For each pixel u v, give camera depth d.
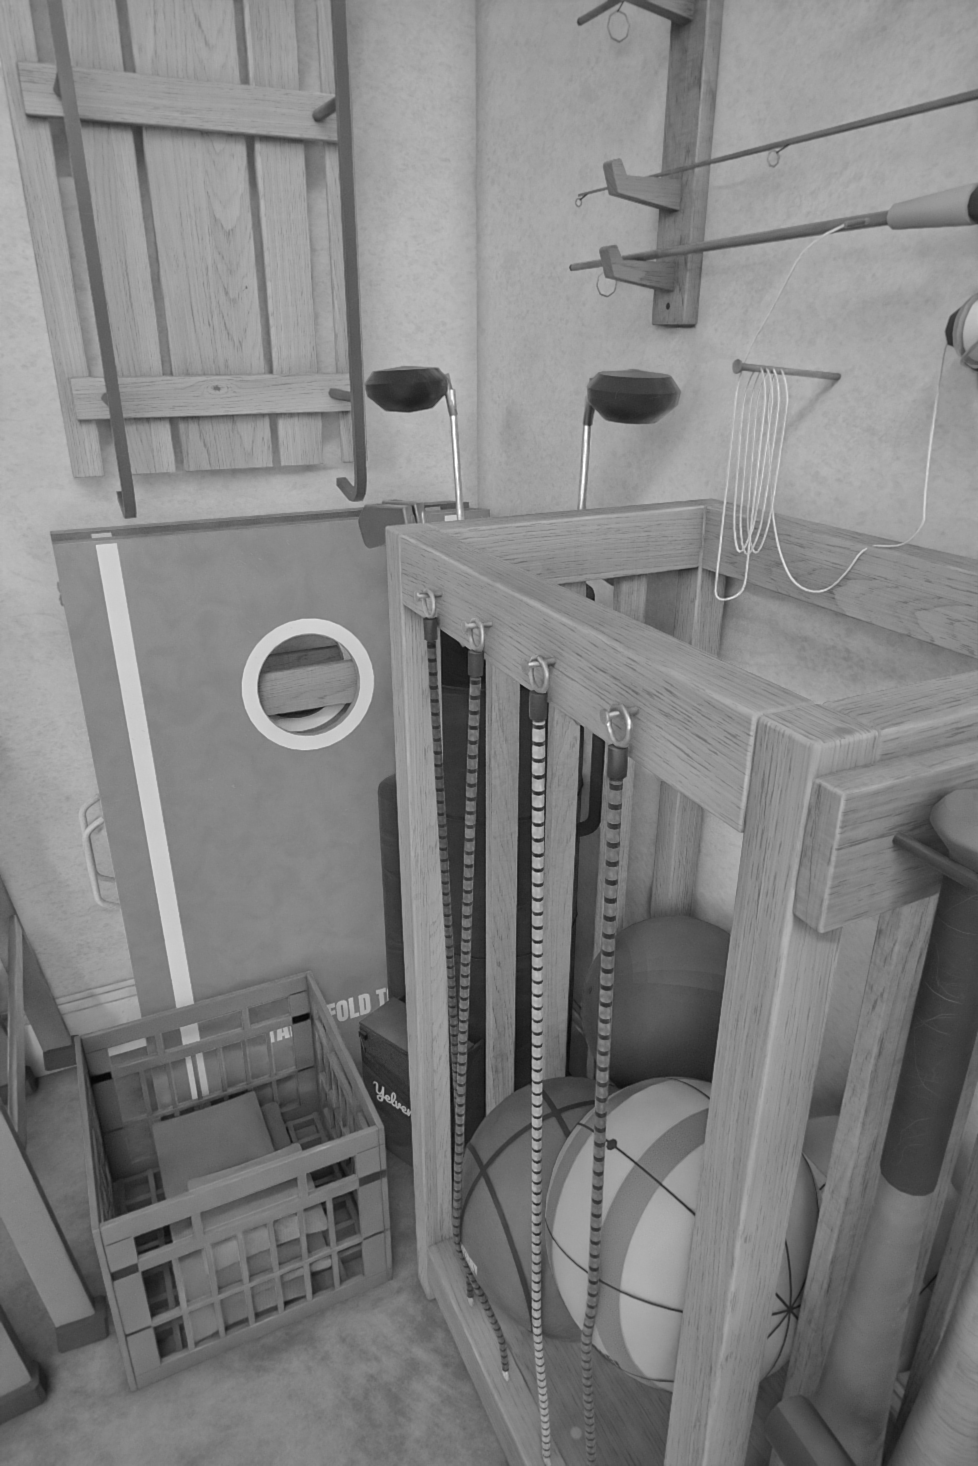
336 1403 1.085
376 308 1.366
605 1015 0.565
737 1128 0.489
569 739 0.980
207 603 1.253
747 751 0.429
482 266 1.390
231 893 1.371
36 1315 1.182
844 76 0.764
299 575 1.297
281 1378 1.111
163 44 1.085
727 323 0.938
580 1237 0.668
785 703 0.431
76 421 1.192
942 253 0.712
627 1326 0.639
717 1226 0.524
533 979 0.676
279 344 1.263
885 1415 0.511
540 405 1.305
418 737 0.886
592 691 0.548
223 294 1.211
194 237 1.172
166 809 1.298
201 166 1.147
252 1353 1.138
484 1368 1.021
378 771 1.425
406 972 1.023
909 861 0.415
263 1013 1.443
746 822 0.438
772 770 0.415
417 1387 1.102
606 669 0.530
